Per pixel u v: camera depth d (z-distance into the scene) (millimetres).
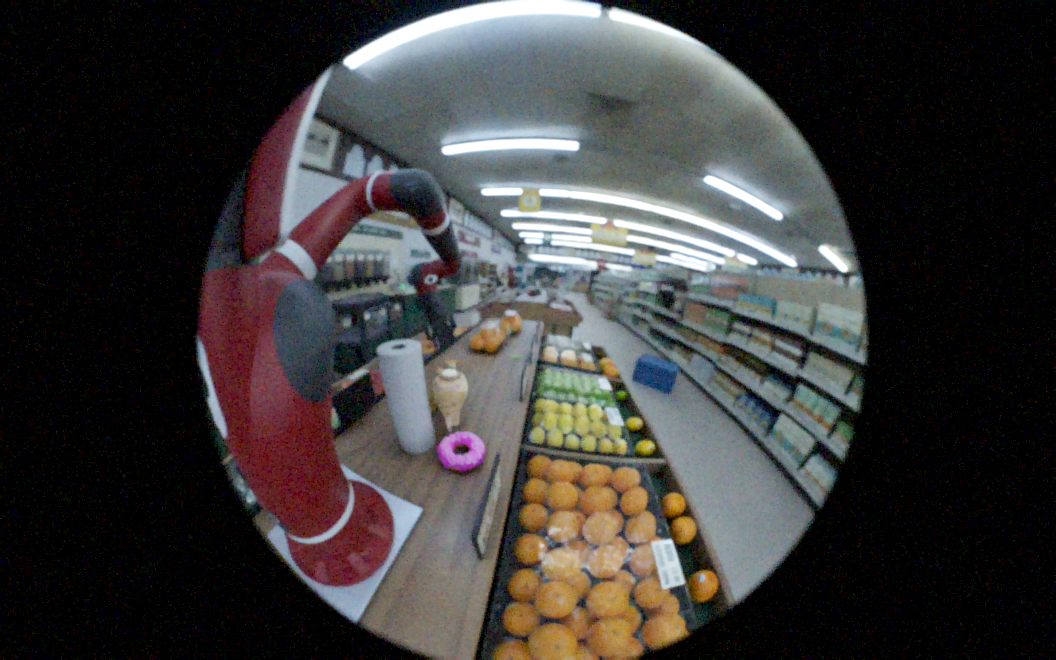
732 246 6041
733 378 2081
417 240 4401
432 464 378
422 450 400
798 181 1198
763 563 354
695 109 1209
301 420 121
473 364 874
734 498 905
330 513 131
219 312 54
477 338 997
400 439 385
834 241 1622
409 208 386
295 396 119
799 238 2673
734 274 2362
